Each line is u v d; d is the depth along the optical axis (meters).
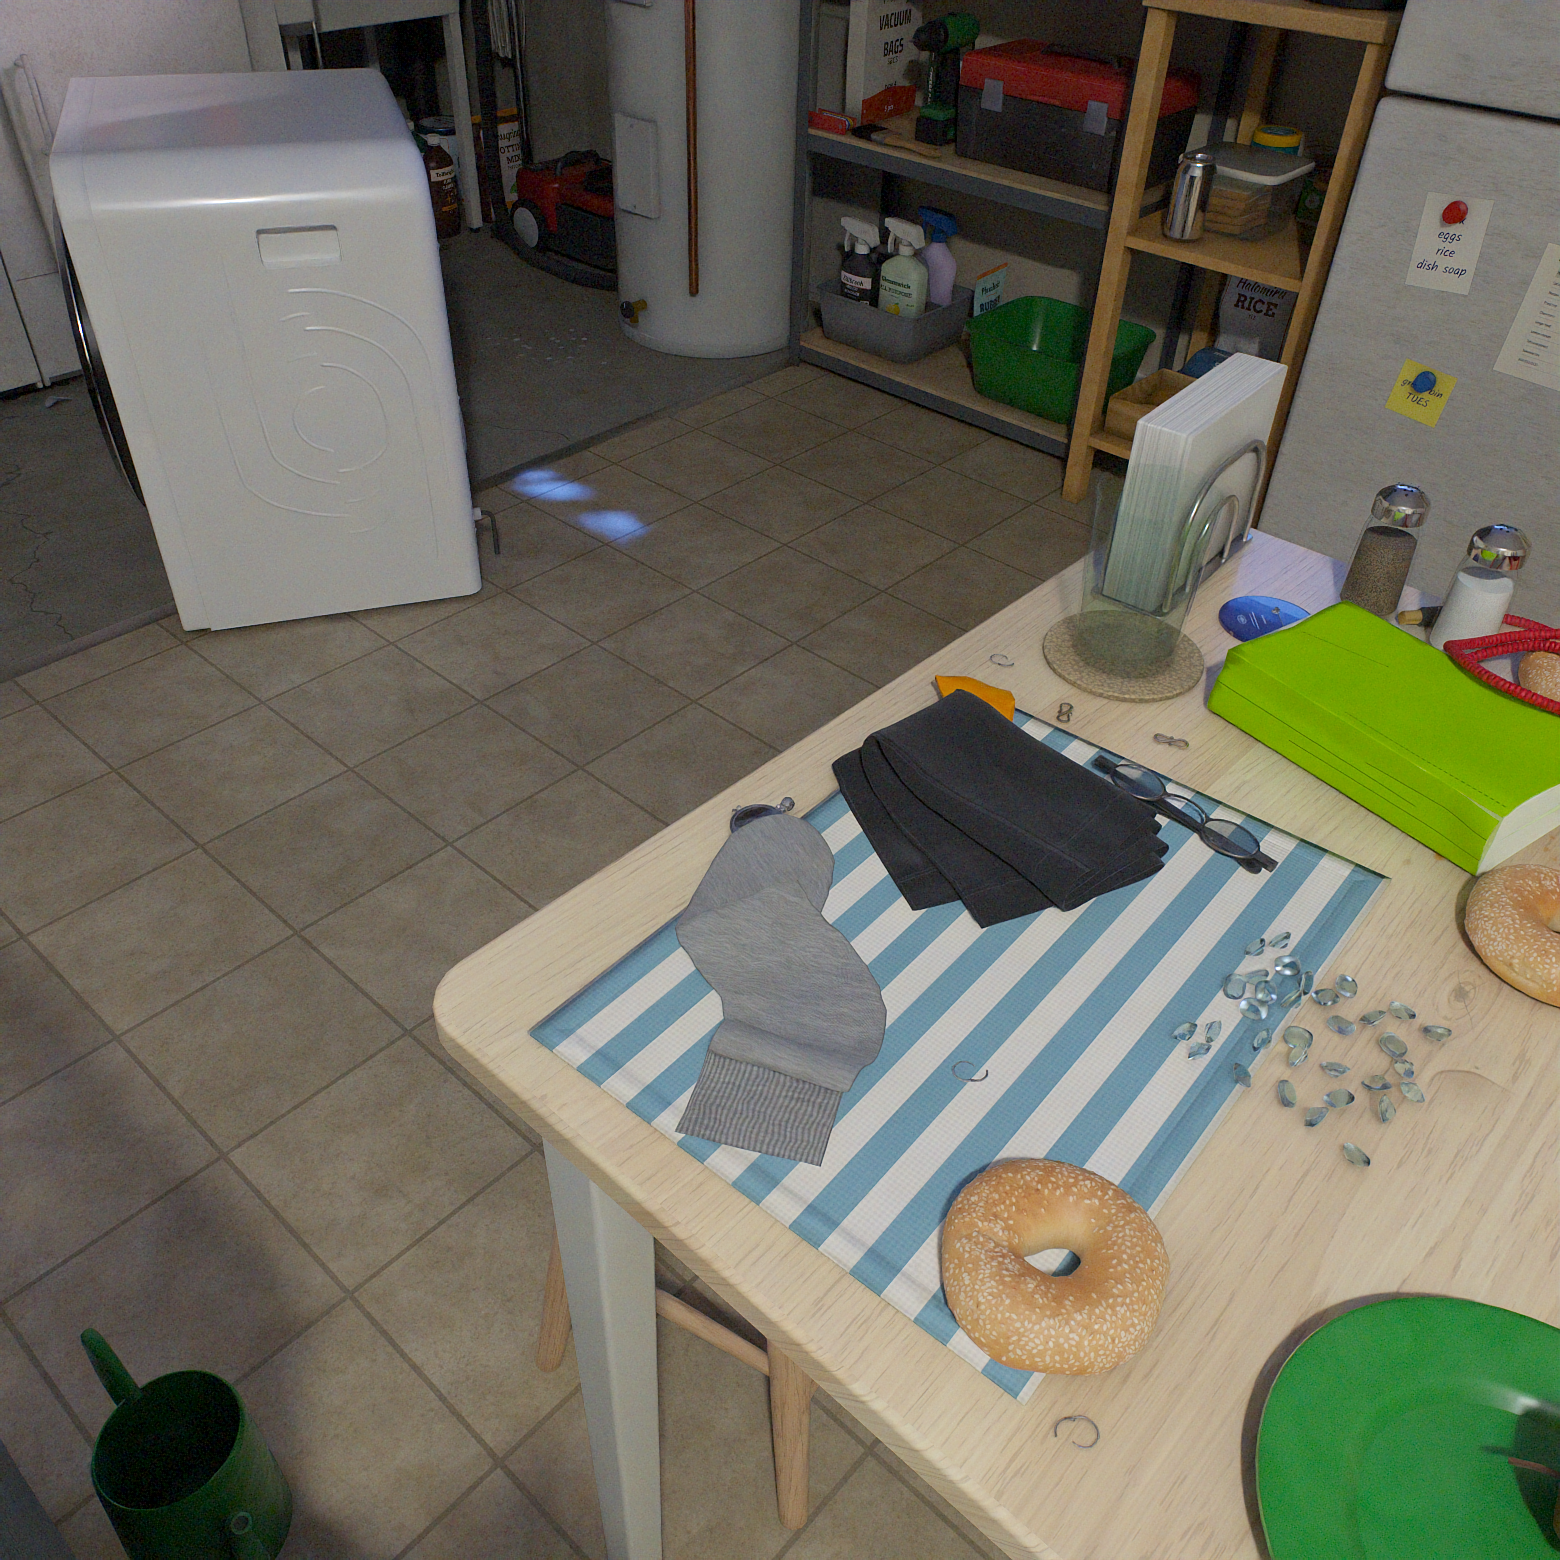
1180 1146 0.571
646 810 1.872
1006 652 0.863
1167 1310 0.515
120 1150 1.426
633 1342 0.802
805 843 0.708
